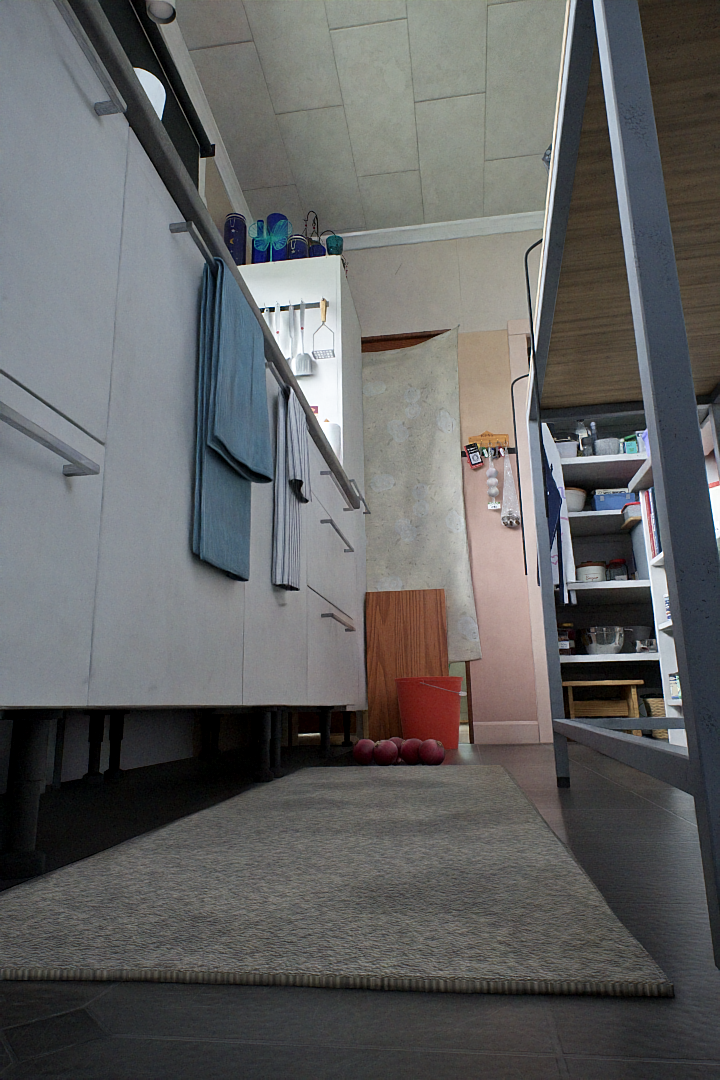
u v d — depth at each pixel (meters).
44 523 0.650
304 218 3.476
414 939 0.481
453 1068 0.321
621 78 0.493
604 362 1.342
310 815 1.045
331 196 3.348
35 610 0.629
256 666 1.289
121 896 0.610
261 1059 0.333
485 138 3.054
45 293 0.672
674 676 2.153
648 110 0.483
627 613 3.752
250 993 0.411
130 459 0.830
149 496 0.877
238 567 1.117
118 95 0.774
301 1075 0.318
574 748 2.514
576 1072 0.316
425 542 3.179
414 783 1.443
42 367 0.661
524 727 2.924
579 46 0.668
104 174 0.804
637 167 0.474
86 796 1.392
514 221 3.466
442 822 0.957
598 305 1.148
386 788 1.366
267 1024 0.370
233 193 3.289
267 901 0.584
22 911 0.570
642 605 3.730
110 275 0.806
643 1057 0.328
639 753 0.555
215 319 1.053
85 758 1.802
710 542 0.409
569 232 0.968
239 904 0.577
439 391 3.344
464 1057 0.331
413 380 3.386
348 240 3.580
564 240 0.949
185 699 0.954
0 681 0.577
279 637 1.461
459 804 1.126
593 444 3.370
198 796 1.353
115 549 0.782
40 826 1.035
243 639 1.224
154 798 1.337
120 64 0.806
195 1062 0.332
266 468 1.172
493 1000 0.394
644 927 0.515
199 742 2.571
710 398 1.486
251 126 2.994
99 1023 0.376
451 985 0.406
